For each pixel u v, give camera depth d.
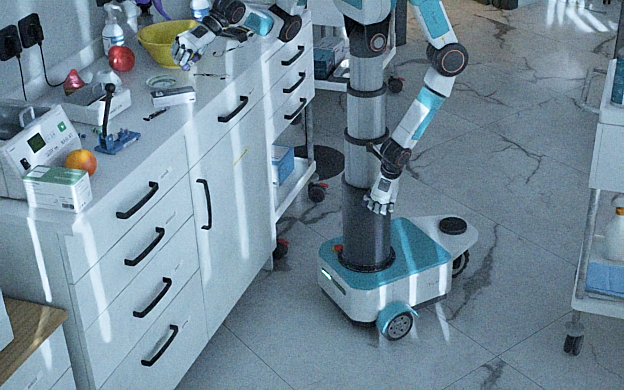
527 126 4.271
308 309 3.068
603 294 2.714
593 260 2.894
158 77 2.585
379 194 2.628
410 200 3.693
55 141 2.093
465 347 2.867
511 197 3.690
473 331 2.937
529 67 4.919
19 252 2.018
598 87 4.651
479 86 4.710
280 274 3.256
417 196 3.720
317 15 4.018
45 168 1.985
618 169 2.430
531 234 3.439
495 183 3.796
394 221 3.139
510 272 3.223
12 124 2.162
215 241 2.710
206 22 2.403
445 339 2.905
